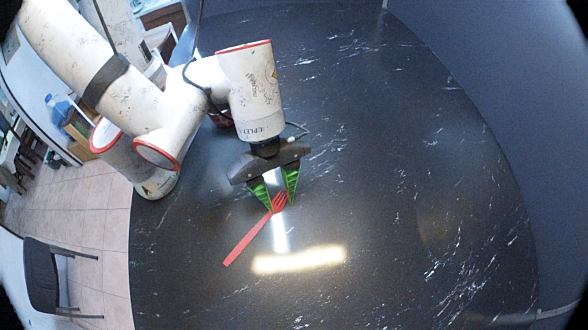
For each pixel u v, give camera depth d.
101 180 1.423
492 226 0.409
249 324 0.338
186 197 0.467
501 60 0.434
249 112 0.280
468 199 0.452
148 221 0.434
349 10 0.964
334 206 0.458
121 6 0.208
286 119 0.572
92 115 1.432
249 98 0.268
